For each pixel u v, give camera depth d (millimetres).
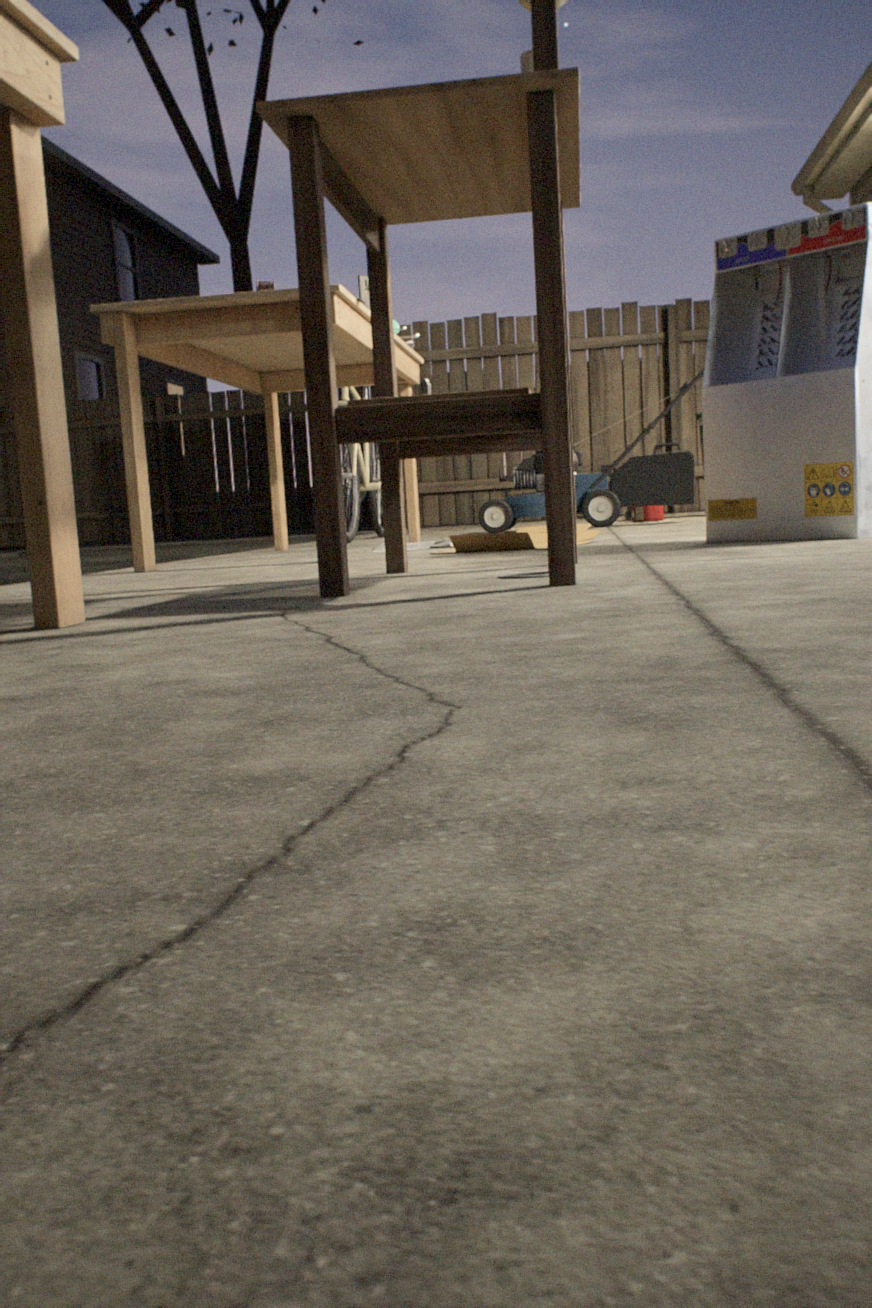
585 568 2400
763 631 1127
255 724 776
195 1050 298
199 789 594
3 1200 236
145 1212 229
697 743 633
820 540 3061
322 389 1935
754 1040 286
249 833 504
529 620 1374
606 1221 217
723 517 3285
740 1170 231
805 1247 206
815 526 3088
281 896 417
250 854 472
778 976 323
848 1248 205
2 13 1479
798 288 3178
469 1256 209
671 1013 303
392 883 424
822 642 1020
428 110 1894
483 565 2788
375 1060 287
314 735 724
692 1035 290
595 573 2211
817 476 3066
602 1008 309
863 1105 253
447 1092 269
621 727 691
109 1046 304
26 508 1637
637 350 10296
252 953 363
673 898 390
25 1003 335
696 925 365
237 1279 207
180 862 466
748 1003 307
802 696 759
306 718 787
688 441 10332
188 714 833
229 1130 258
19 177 1590
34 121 1629
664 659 972
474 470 10606
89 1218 228
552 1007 311
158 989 339
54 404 1666
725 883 402
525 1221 219
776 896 386
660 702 768
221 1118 263
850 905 374
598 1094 264
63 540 1677
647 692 811
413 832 490
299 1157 245
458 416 1925
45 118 1620
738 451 3225
